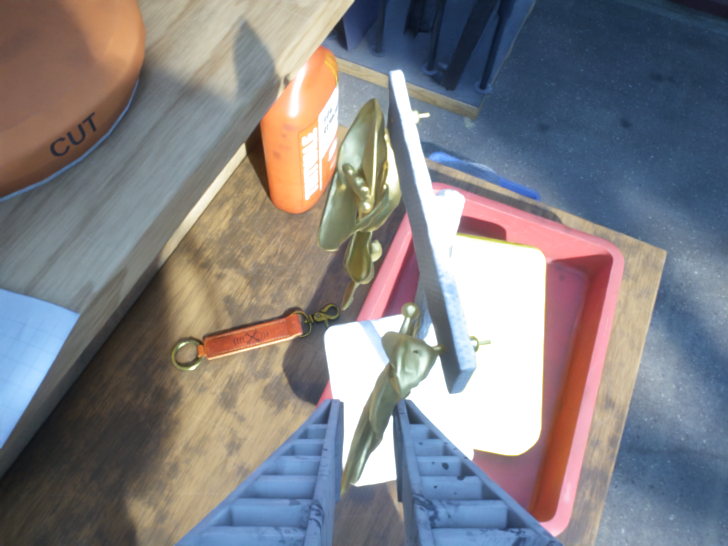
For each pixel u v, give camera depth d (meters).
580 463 0.478
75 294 0.179
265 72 0.230
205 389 0.545
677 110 2.013
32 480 0.500
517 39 2.170
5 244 0.187
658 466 1.409
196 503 0.495
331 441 0.124
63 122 0.185
